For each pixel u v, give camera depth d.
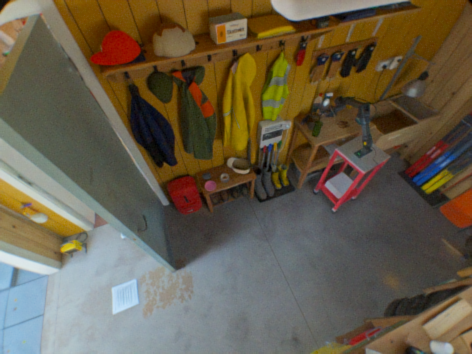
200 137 1.893
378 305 2.043
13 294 2.154
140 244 1.495
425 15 1.901
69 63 1.212
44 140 0.768
